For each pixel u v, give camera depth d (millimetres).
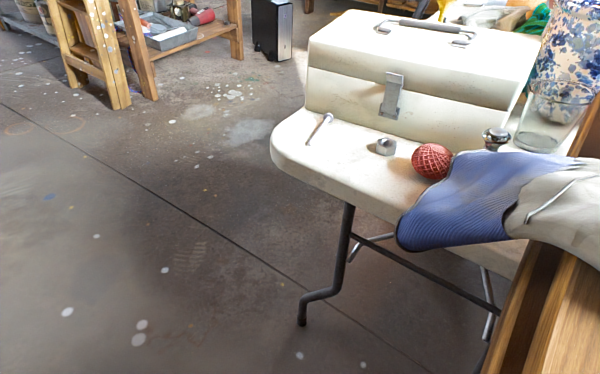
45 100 2253
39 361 1151
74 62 2192
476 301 756
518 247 510
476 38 676
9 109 2168
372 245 851
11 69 2526
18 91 2317
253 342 1180
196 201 1643
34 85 2378
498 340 249
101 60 2025
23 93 2302
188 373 1115
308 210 1609
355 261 1412
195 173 1786
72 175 1763
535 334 242
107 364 1138
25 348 1180
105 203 1629
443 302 1297
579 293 226
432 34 694
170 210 1600
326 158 649
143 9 2908
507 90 574
